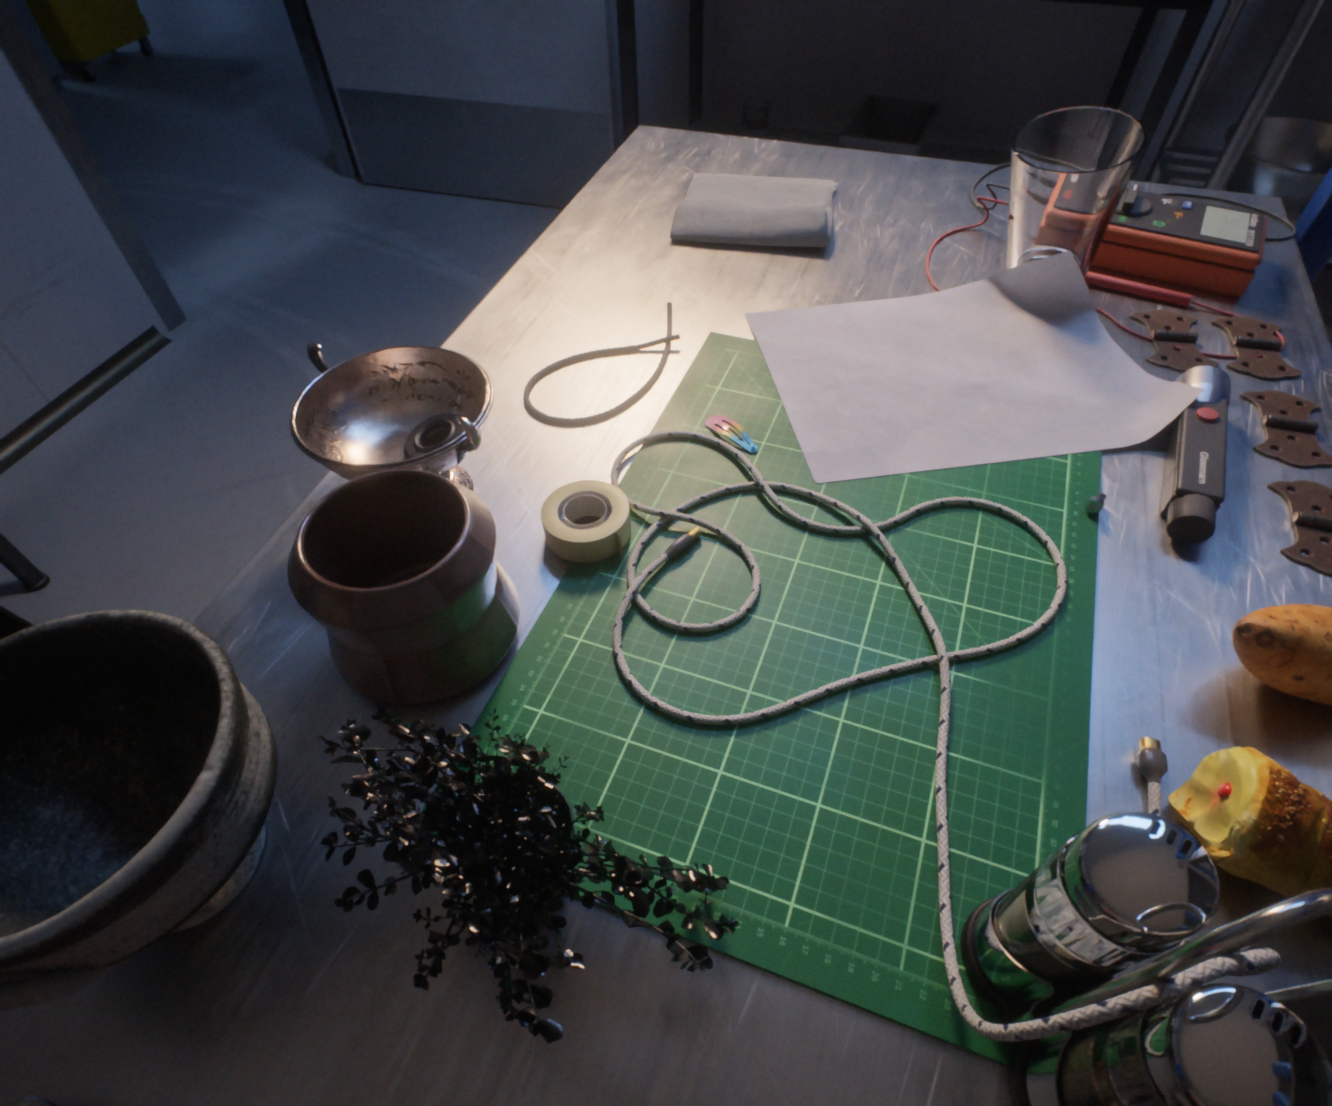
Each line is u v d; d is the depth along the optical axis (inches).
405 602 13.94
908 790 14.76
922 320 25.01
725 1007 12.59
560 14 81.04
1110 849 9.39
